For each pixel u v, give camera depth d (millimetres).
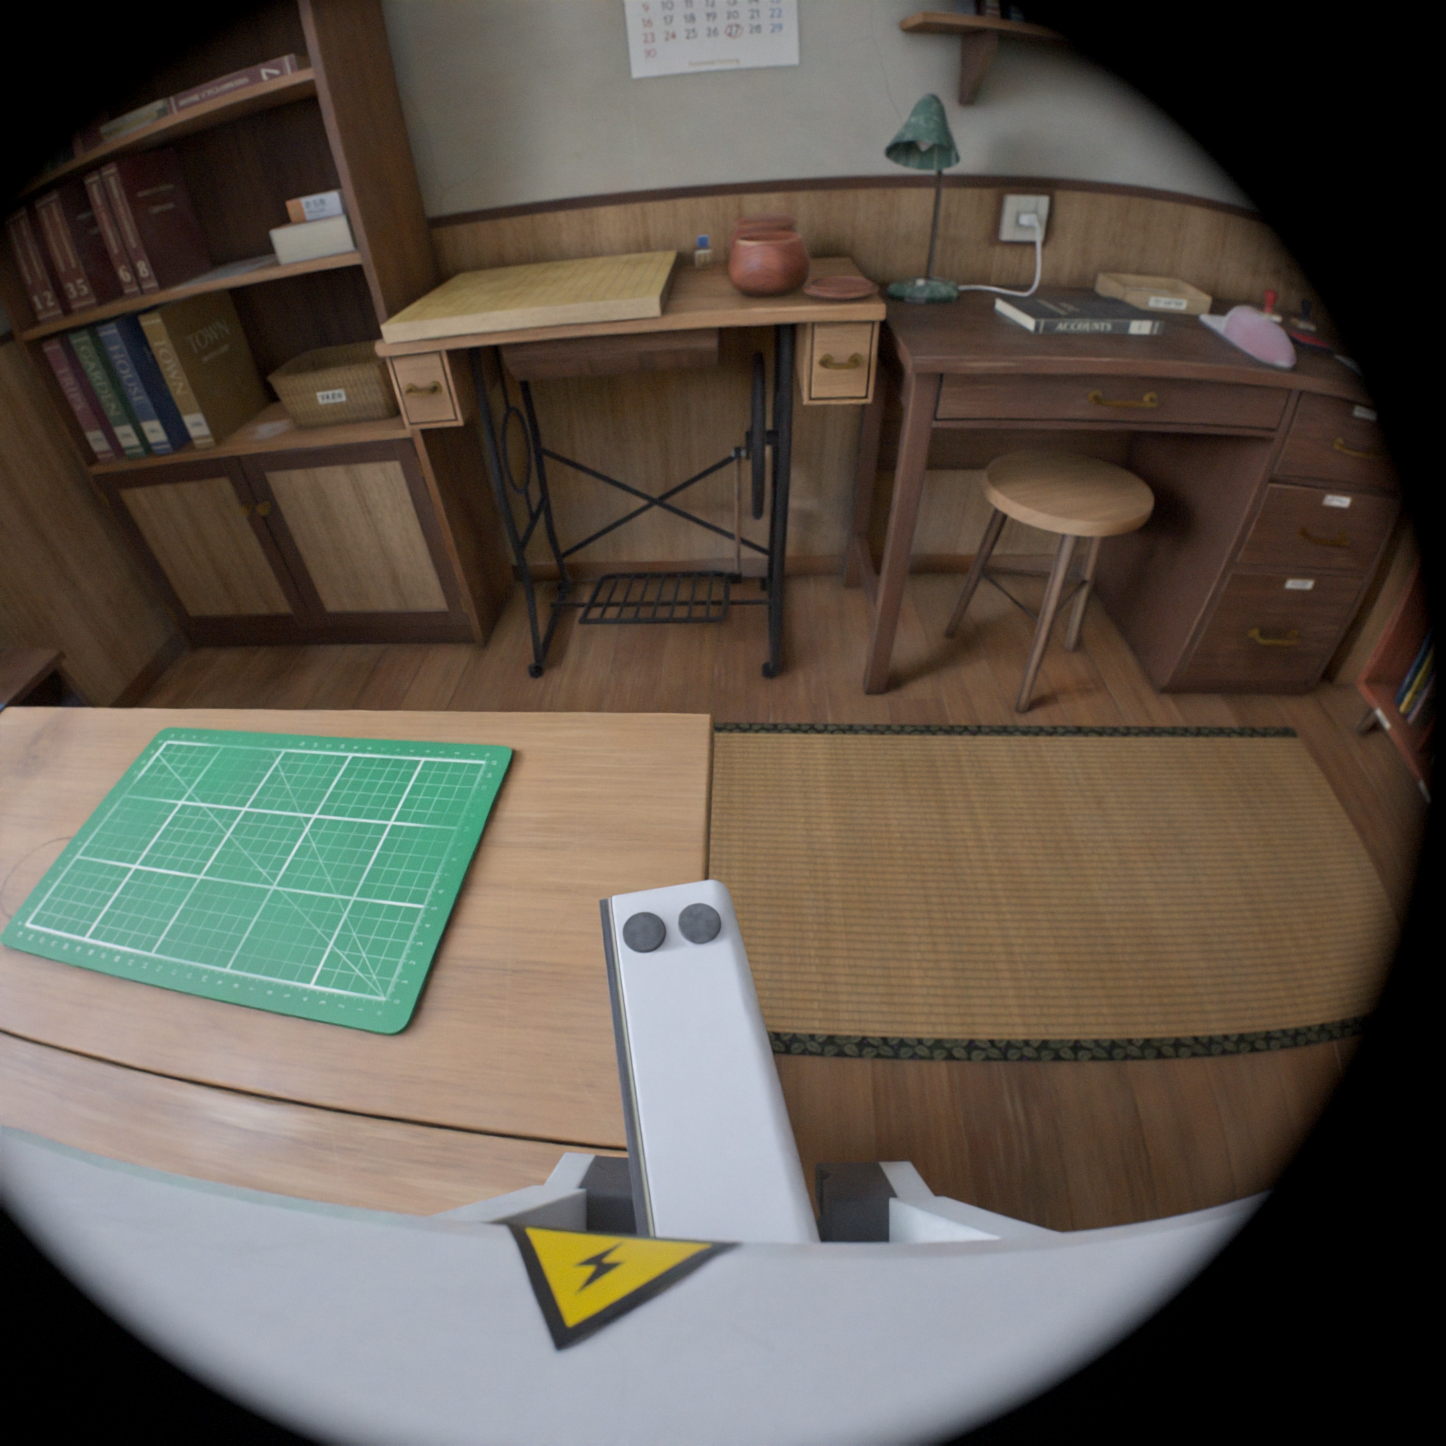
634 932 110
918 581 1753
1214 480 1158
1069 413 1017
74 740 484
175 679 1776
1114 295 1156
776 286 1034
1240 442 1073
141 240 1170
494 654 1706
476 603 1663
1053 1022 928
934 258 1221
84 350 1304
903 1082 903
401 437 1367
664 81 1132
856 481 1572
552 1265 56
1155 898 1043
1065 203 1168
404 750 435
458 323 1068
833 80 1096
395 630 1748
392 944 334
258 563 1633
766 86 1118
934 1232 79
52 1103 284
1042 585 1692
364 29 1017
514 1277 54
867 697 1461
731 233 1300
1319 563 1105
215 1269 50
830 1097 901
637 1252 58
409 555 1570
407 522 1510
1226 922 992
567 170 1254
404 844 379
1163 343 977
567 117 1189
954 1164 818
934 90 1080
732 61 1094
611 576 1794
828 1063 934
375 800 406
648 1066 96
